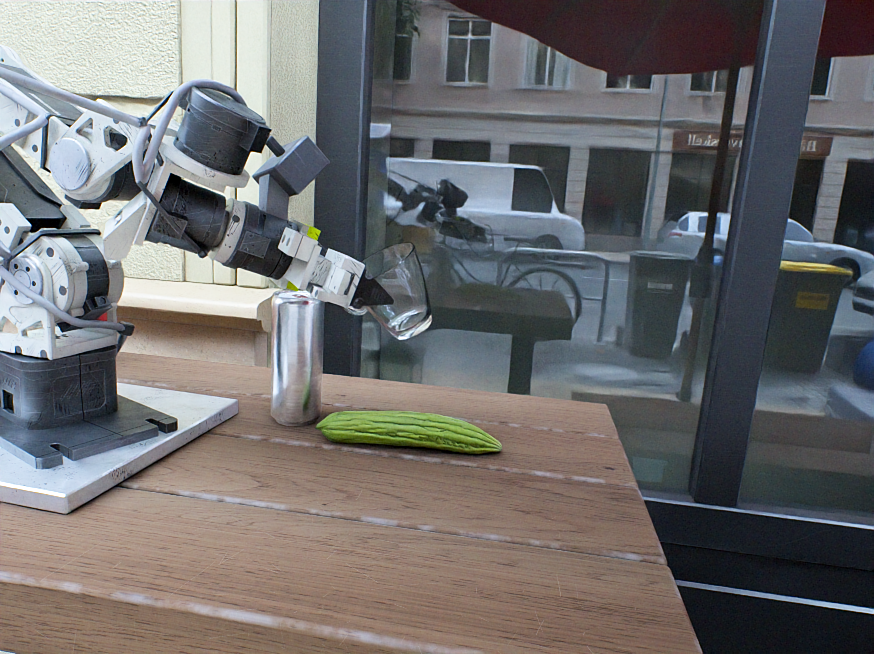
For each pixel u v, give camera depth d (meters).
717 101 2.421
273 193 0.546
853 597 1.152
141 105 0.961
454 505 0.517
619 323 2.640
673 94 2.441
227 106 0.467
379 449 0.623
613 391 2.699
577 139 2.528
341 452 0.610
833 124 2.373
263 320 0.935
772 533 1.146
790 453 2.525
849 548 1.129
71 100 0.429
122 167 0.509
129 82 0.948
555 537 0.477
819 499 2.108
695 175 2.484
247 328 0.943
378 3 2.276
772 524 1.143
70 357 0.557
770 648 1.188
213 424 0.648
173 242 0.504
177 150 0.474
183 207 0.490
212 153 0.474
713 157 2.461
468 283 2.711
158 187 0.472
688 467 2.310
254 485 0.529
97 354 0.577
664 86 2.441
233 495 0.509
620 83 2.464
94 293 0.556
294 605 0.376
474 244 2.675
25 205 0.558
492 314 2.720
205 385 0.792
